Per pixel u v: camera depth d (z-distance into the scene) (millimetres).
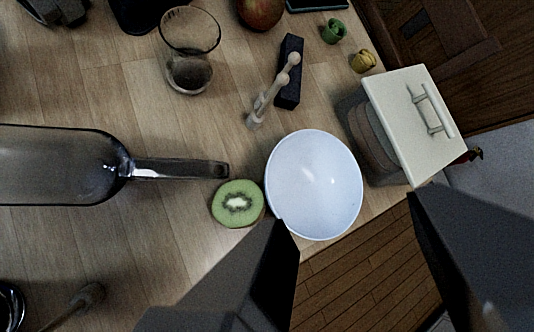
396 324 1073
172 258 226
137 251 216
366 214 320
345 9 421
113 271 205
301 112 324
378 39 618
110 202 218
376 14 604
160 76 267
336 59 376
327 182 285
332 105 347
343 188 272
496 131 1073
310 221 260
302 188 283
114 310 198
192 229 239
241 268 57
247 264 58
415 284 1171
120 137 236
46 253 191
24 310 176
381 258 1135
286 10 366
